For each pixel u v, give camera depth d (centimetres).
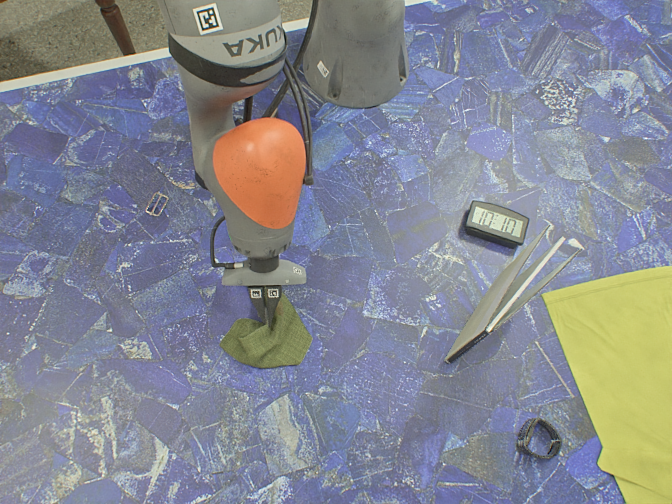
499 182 104.1
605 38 120.3
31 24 234.0
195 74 58.5
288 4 243.7
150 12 239.1
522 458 83.6
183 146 105.2
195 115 69.0
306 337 89.7
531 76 115.2
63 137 105.2
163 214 99.0
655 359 90.4
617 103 112.9
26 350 88.1
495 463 83.1
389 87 108.5
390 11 94.8
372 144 106.8
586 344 91.1
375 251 97.2
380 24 95.0
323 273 95.2
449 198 102.3
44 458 81.5
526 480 82.3
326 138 107.0
